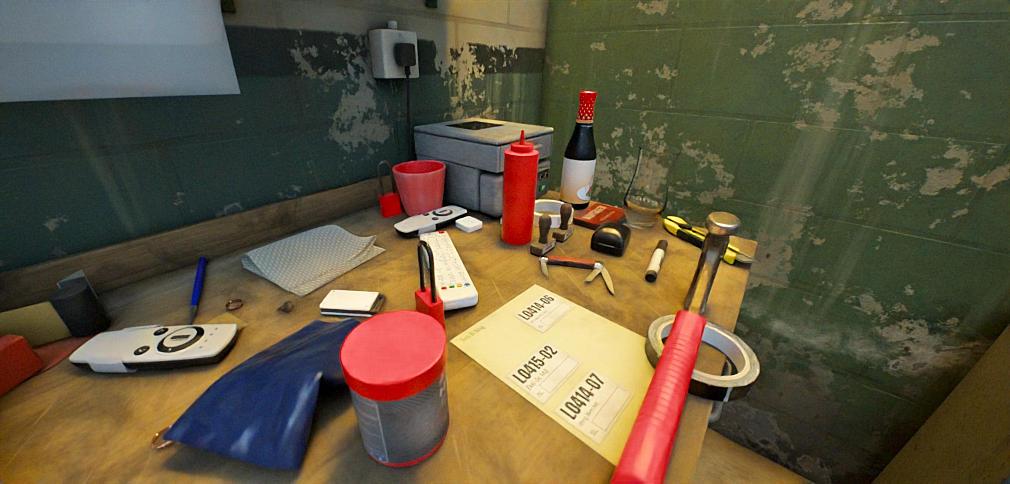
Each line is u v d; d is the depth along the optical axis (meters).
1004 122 0.594
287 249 0.535
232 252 0.565
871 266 0.774
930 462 0.729
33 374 0.328
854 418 0.888
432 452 0.270
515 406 0.315
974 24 0.581
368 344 0.251
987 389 0.656
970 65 0.598
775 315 0.931
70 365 0.344
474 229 0.650
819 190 0.790
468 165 0.683
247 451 0.249
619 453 0.275
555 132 1.171
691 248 0.598
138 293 0.459
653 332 0.375
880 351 0.811
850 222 0.773
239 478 0.254
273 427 0.255
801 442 0.992
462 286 0.449
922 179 0.681
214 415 0.261
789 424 0.997
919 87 0.645
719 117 0.867
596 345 0.385
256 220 0.583
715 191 0.927
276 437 0.251
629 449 0.235
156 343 0.347
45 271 0.410
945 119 0.637
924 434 0.781
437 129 0.713
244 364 0.303
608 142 1.068
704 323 0.335
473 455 0.274
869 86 0.687
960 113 0.623
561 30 1.045
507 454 0.275
